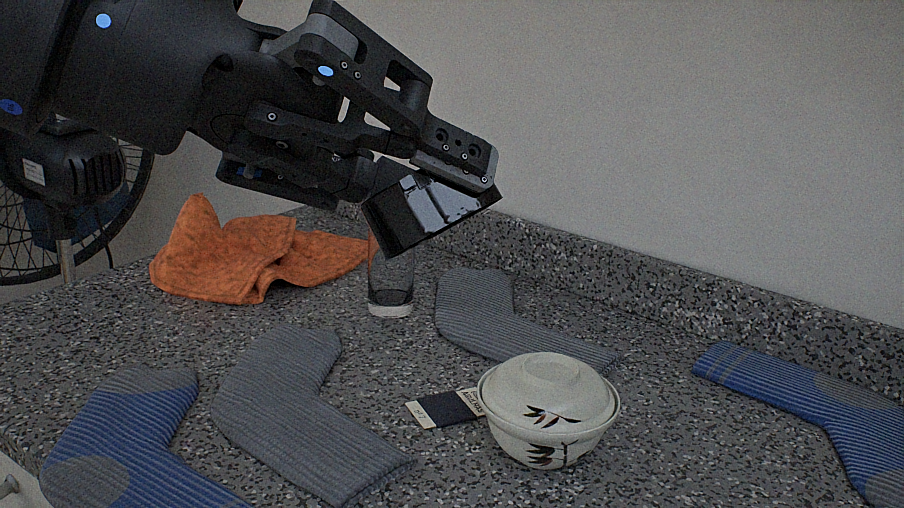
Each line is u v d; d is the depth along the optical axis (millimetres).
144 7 306
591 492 689
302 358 844
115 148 1164
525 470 712
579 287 1030
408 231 368
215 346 881
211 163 1461
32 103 301
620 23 937
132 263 1065
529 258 1064
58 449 695
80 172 1123
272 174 405
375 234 377
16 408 762
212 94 340
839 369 864
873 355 839
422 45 1113
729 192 915
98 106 316
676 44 905
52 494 648
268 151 364
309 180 379
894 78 788
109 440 705
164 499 640
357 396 805
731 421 794
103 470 669
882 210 826
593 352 879
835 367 866
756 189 896
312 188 406
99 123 325
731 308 917
